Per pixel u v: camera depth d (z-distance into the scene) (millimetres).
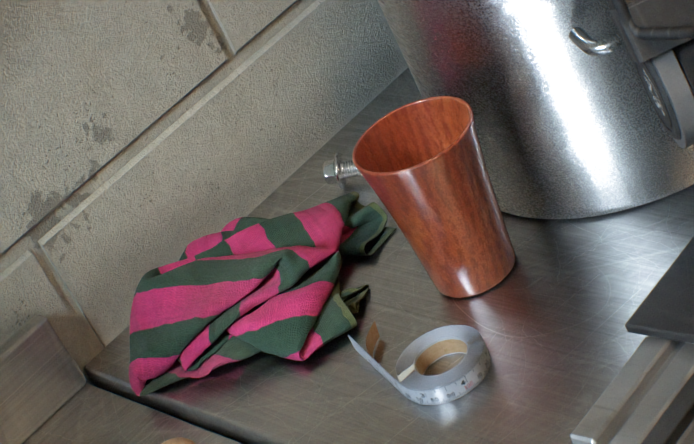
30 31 1126
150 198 1206
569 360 968
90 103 1164
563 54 999
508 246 1054
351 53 1307
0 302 1140
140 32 1182
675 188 1047
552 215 1076
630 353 950
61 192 1159
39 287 1158
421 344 1015
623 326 972
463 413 969
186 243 1232
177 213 1223
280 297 1094
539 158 1050
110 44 1167
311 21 1278
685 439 857
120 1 1168
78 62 1153
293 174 1269
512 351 995
